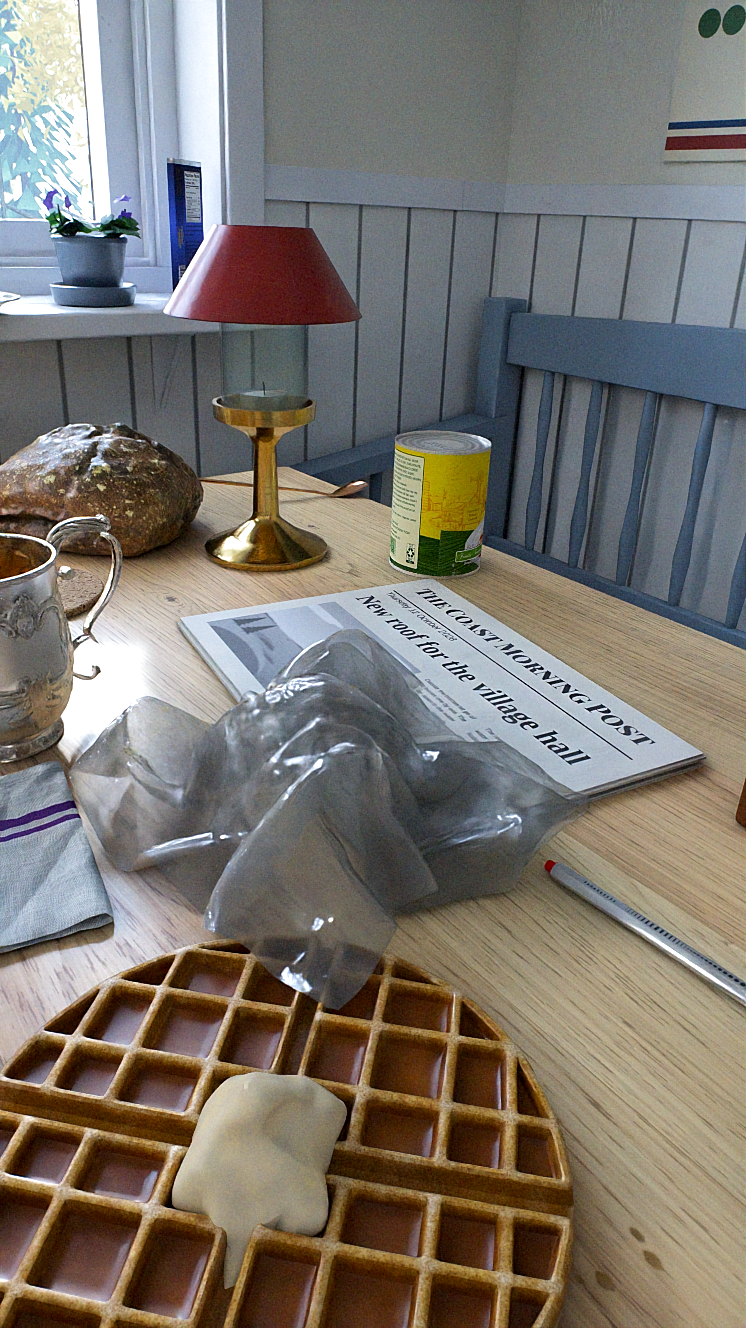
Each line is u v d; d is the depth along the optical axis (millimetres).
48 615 446
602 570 1526
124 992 310
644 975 346
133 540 721
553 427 1535
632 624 655
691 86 1194
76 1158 251
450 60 1337
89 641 594
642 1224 258
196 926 361
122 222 1085
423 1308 219
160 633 610
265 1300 225
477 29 1345
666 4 1199
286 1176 239
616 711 520
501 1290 224
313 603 647
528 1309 225
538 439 1490
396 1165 257
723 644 630
